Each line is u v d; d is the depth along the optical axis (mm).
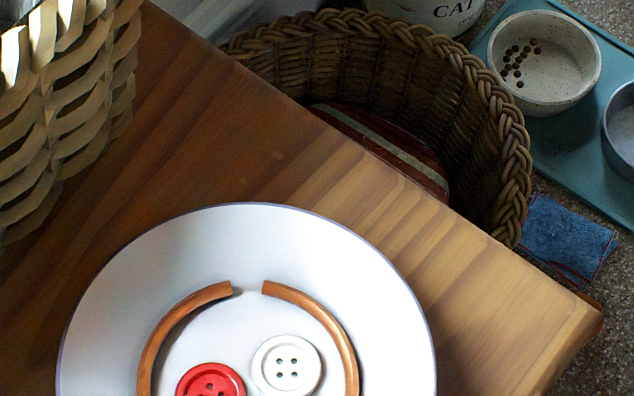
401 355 348
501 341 372
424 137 1245
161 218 386
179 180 392
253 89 409
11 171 324
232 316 363
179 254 361
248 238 364
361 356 356
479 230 391
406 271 381
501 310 376
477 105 1158
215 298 363
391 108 1244
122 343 352
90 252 380
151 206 388
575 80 1309
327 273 362
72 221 384
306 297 360
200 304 361
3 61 288
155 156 396
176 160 396
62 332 367
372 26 1149
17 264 377
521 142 1105
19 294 372
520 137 1102
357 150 402
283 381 352
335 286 362
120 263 353
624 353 1179
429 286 379
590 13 1362
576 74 1313
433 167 1190
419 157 1194
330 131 405
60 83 323
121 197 389
